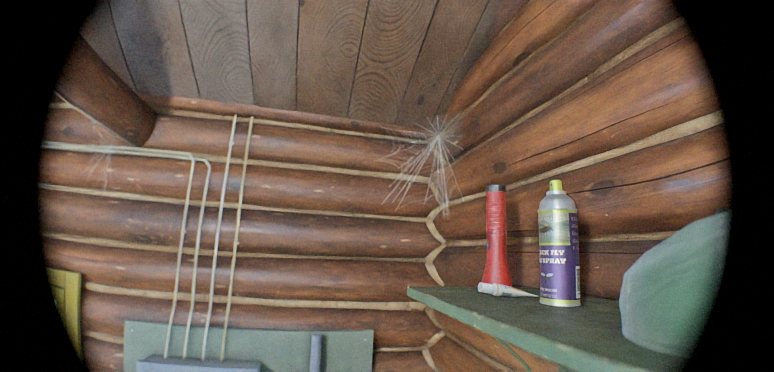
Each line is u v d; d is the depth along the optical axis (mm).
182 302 972
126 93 823
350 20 887
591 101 528
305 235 1082
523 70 744
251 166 1103
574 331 256
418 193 1217
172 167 1015
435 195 1231
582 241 584
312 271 1074
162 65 943
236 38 901
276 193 1090
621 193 462
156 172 995
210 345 920
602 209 503
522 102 767
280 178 1098
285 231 1070
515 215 735
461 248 1039
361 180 1184
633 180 441
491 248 581
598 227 531
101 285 913
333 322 1058
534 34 723
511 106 804
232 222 1033
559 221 419
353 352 1025
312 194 1119
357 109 1171
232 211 1061
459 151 1131
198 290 984
